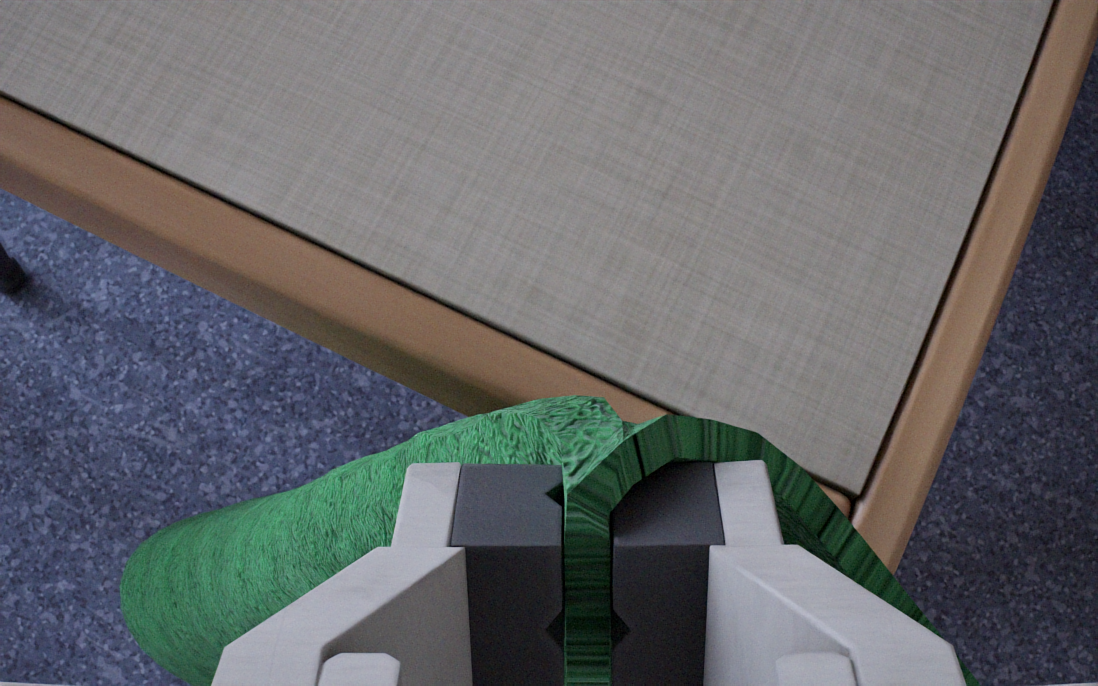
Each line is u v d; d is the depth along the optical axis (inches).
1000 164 11.53
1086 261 43.04
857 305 11.08
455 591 5.00
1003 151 11.58
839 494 10.68
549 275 11.06
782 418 10.79
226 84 11.46
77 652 38.54
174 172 11.23
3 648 38.48
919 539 40.30
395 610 4.70
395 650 4.75
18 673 38.29
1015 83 11.72
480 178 11.28
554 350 10.90
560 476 5.43
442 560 4.91
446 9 11.72
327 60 11.55
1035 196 11.44
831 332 11.00
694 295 11.05
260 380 41.04
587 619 5.40
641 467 5.25
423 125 11.40
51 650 38.53
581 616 5.39
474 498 5.29
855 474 10.68
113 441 40.35
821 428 10.78
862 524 10.59
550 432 5.47
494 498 5.29
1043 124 11.63
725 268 11.13
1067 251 43.12
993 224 11.34
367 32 11.64
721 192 11.32
